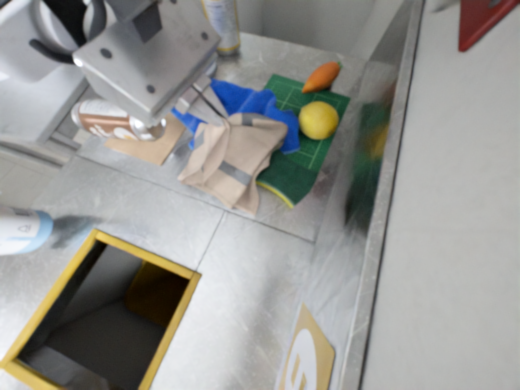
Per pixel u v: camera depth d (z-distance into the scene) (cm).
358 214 16.1
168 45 14.0
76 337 36.8
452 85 12.9
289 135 28.6
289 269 24.3
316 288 19.0
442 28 17.0
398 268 11.4
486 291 6.9
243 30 76.1
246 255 25.0
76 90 38.3
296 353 17.6
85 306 42.5
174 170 29.7
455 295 7.8
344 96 34.1
